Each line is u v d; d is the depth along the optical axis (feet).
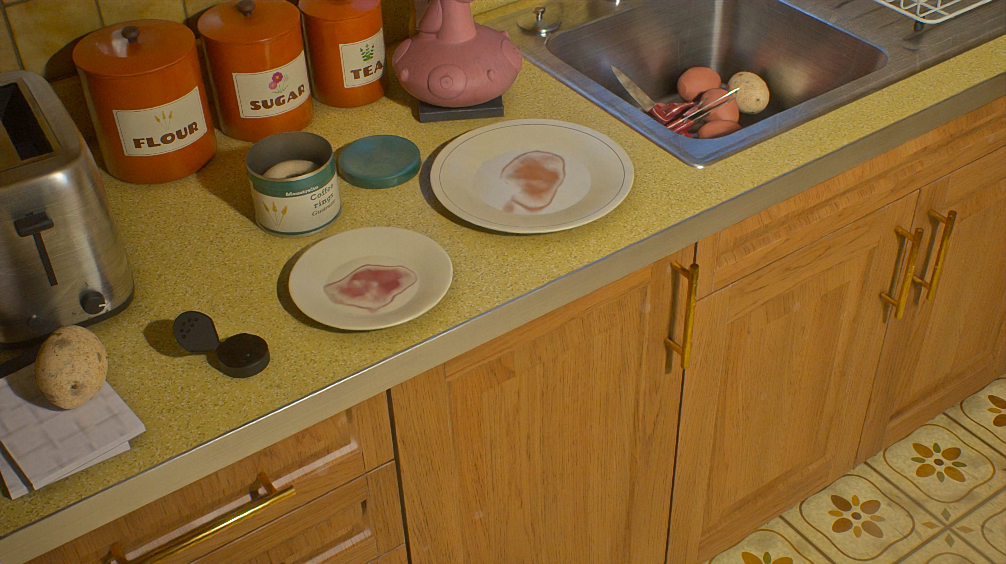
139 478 3.564
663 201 4.600
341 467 4.278
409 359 3.988
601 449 5.238
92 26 4.878
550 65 5.463
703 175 4.733
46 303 3.943
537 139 4.921
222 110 4.988
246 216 4.605
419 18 5.422
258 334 4.052
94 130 5.044
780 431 6.152
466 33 4.991
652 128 5.010
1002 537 6.969
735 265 5.086
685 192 4.644
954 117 5.240
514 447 4.845
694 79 6.185
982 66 5.352
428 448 4.513
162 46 4.604
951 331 6.732
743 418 5.847
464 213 4.472
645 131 4.983
